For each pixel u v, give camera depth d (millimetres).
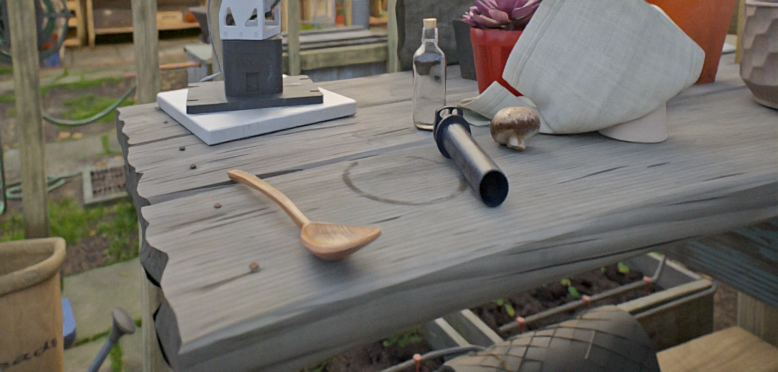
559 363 1051
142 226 506
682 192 471
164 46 8412
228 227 415
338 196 461
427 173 511
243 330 309
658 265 1667
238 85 693
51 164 3500
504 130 558
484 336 1333
